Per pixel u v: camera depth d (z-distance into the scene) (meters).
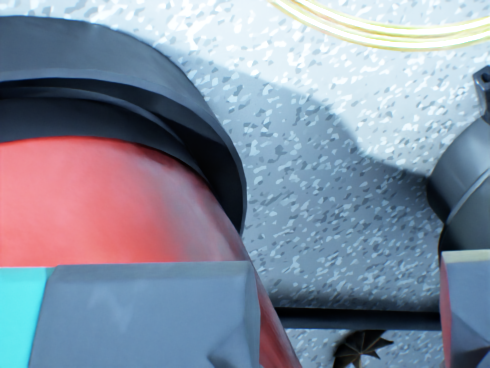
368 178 0.453
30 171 0.295
